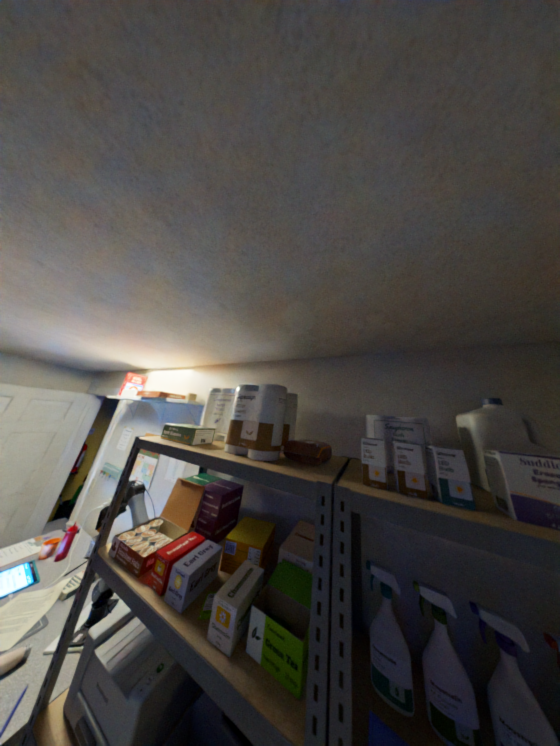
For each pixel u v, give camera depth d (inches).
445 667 16.62
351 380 35.99
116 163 11.30
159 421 57.13
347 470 21.71
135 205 13.57
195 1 6.62
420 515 12.82
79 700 20.35
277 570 20.82
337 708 11.30
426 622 21.79
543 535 10.69
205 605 19.40
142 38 7.38
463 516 12.19
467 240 13.71
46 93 8.95
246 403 26.16
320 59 7.45
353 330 28.11
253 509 35.21
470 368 28.63
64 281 23.23
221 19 6.88
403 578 23.82
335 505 15.08
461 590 21.53
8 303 30.41
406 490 15.22
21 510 67.57
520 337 25.56
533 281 16.60
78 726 18.88
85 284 23.41
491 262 15.22
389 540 25.64
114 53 7.75
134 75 8.23
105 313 30.53
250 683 14.12
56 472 76.31
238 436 24.73
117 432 65.38
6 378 70.50
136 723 17.40
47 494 73.81
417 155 9.76
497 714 14.96
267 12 6.68
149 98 8.80
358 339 30.82
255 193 12.12
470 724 15.12
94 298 26.40
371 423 25.47
